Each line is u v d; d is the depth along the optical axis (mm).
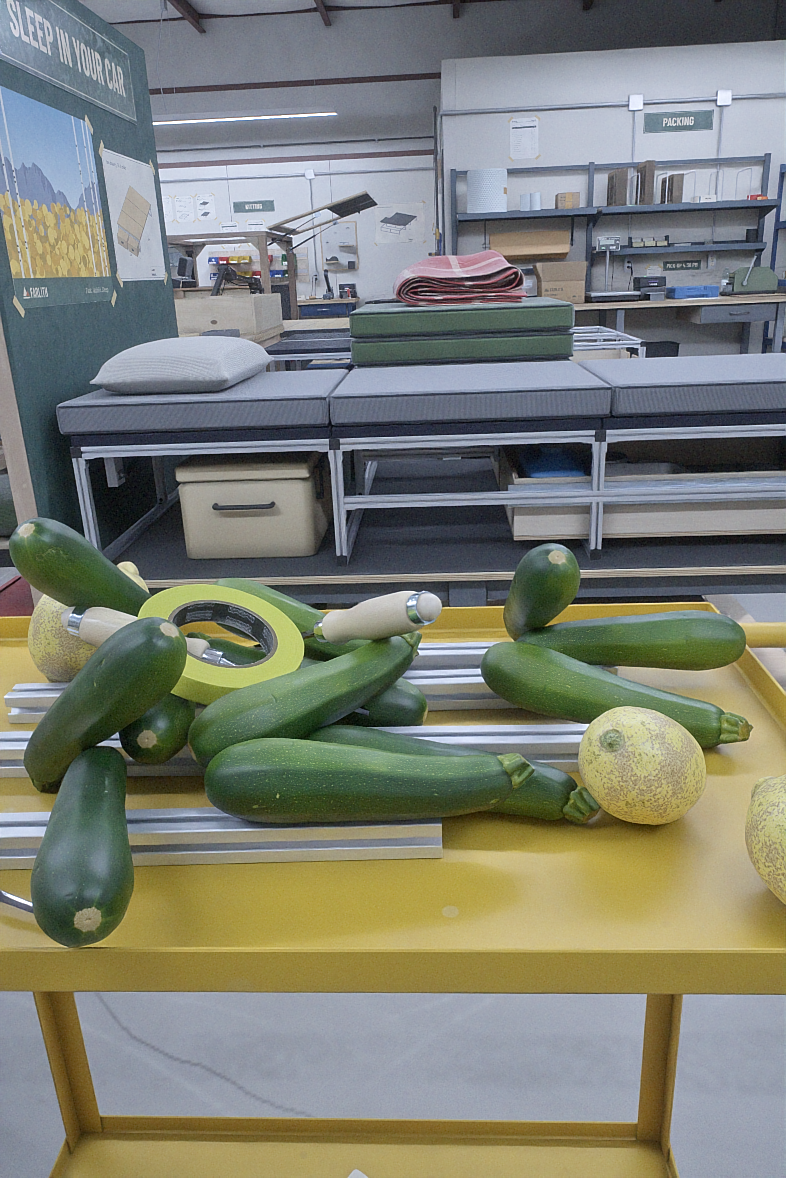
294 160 10071
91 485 2253
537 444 2448
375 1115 1271
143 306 2685
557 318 2377
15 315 1868
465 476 2878
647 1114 1066
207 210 10298
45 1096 1324
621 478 1996
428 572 1983
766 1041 1363
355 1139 1099
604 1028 1399
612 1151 1070
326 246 10351
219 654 643
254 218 10306
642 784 507
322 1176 1055
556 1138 1089
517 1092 1297
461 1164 1062
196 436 1964
